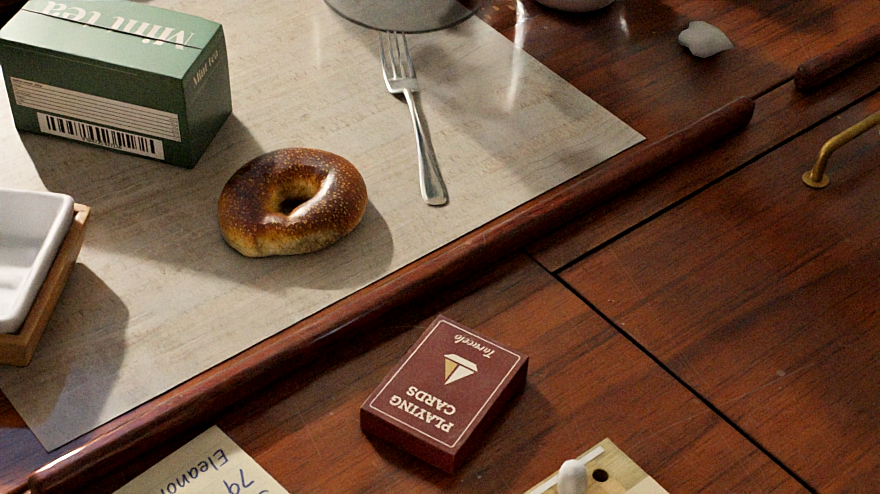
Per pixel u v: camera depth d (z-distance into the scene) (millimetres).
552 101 1039
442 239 917
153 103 925
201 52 927
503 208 944
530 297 881
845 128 1031
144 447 765
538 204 918
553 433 797
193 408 775
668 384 830
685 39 1093
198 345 835
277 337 844
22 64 936
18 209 859
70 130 966
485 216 937
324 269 890
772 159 1000
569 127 1016
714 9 1147
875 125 986
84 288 867
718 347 856
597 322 867
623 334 865
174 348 832
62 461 740
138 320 848
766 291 895
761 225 944
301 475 766
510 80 1057
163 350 831
